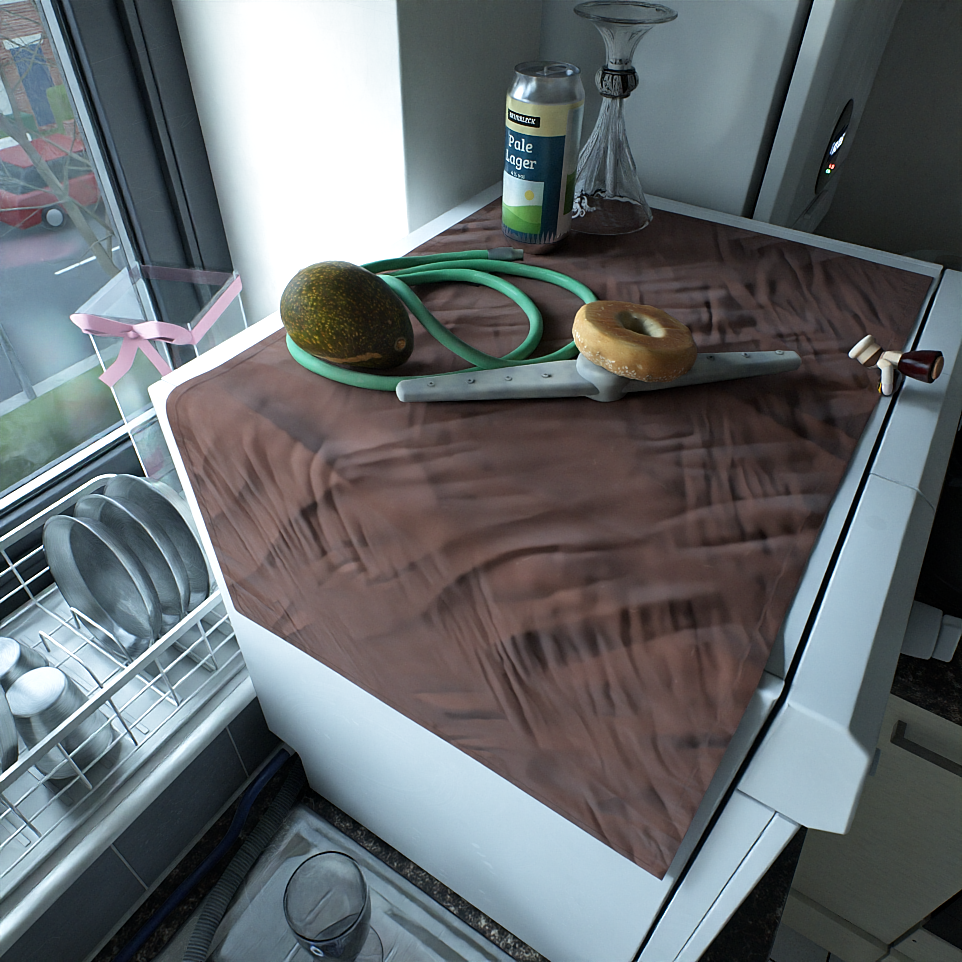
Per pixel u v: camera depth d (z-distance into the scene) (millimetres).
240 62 772
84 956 769
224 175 885
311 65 724
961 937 1334
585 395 515
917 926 1400
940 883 1280
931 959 1422
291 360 549
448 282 645
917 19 1103
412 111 709
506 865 680
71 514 931
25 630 868
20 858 667
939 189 1208
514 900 724
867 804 1266
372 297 497
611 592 389
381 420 498
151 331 723
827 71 731
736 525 432
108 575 807
